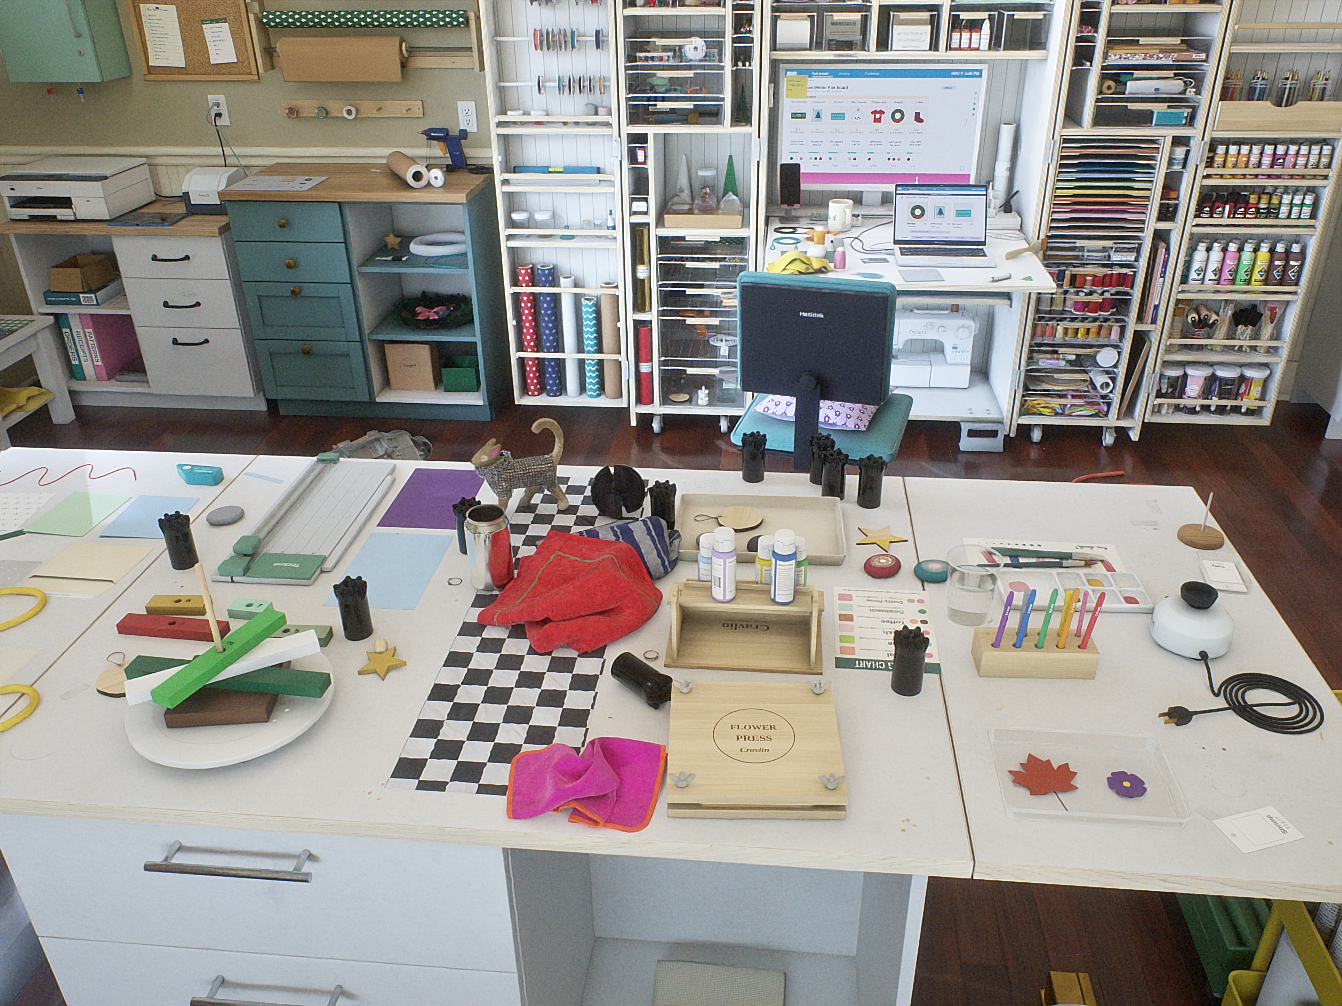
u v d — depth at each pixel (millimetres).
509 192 3862
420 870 1287
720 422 4128
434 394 4236
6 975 2057
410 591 1635
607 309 3949
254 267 3988
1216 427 4137
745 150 3926
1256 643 1496
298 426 4249
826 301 2736
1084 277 3722
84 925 1397
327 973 1395
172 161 4346
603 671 1458
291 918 1351
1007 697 1400
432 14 3920
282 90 4184
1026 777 1264
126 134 4326
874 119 3847
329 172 4106
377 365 4221
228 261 4050
